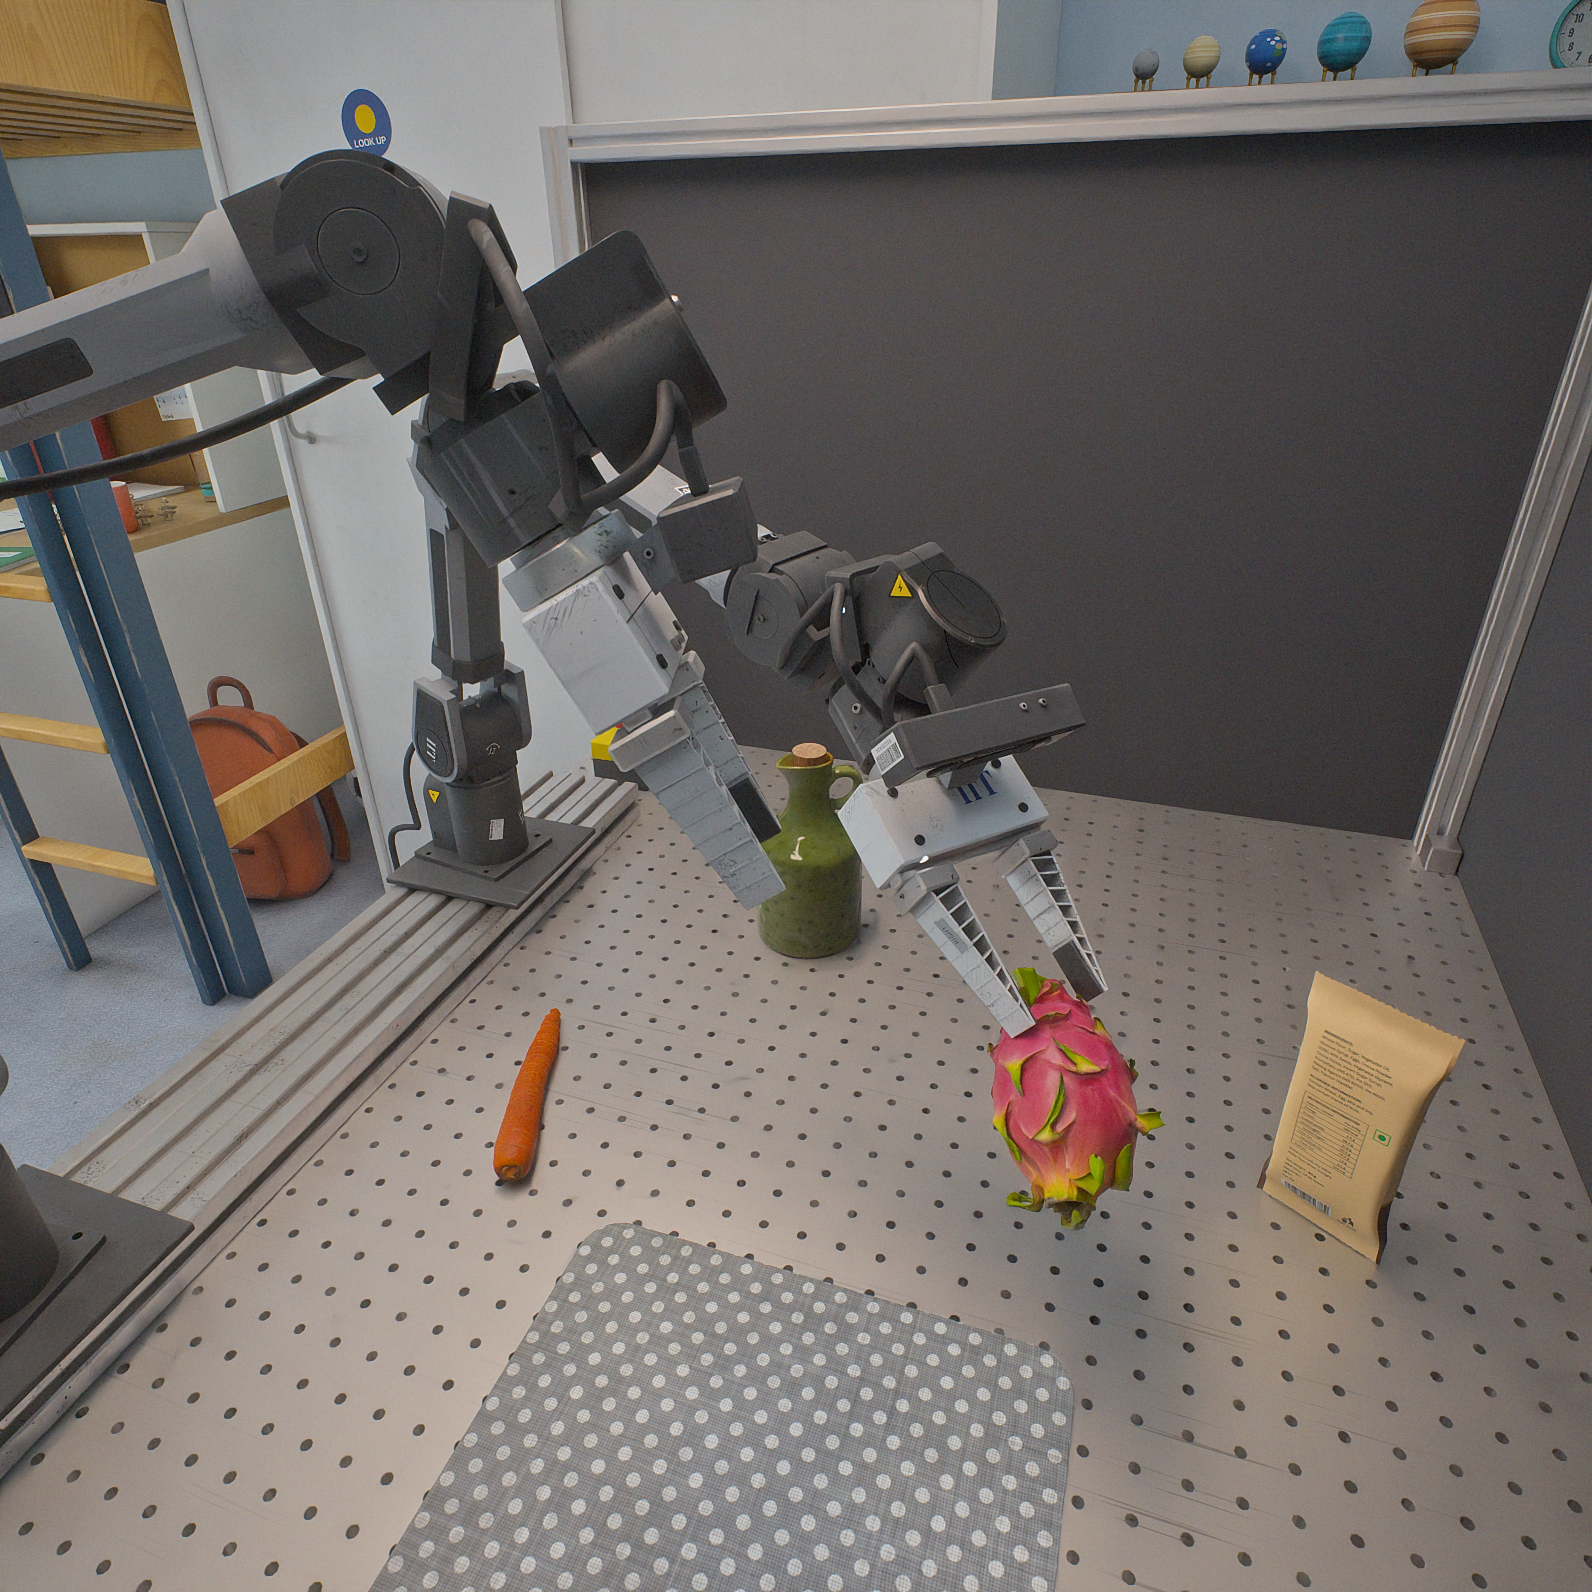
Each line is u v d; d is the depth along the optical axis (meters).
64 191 2.392
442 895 0.898
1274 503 0.936
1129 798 1.115
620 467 0.399
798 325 1.003
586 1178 0.673
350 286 0.338
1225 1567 0.471
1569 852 0.749
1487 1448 0.516
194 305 0.342
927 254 0.937
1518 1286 0.595
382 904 0.887
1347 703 0.995
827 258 0.967
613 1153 0.691
